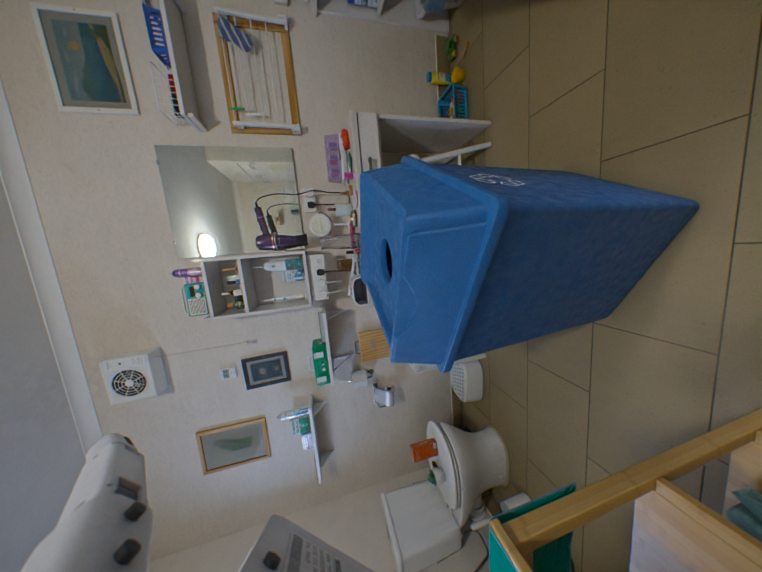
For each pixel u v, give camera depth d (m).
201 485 1.515
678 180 0.662
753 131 0.542
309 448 1.578
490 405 1.605
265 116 1.368
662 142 0.684
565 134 0.937
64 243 1.204
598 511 0.380
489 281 0.535
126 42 1.176
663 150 0.683
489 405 1.616
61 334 1.228
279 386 1.570
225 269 1.264
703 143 0.613
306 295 1.365
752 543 0.321
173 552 1.519
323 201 1.505
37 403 1.113
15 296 1.080
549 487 1.211
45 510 1.095
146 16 1.060
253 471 1.591
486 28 1.260
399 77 1.537
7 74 1.084
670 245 0.692
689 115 0.630
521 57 1.083
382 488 1.822
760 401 0.575
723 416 0.633
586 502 0.383
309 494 1.717
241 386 1.508
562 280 0.624
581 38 0.847
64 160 1.168
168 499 1.474
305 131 1.431
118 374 1.272
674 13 0.634
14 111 1.104
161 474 1.447
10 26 1.069
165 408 1.411
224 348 1.456
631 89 0.734
